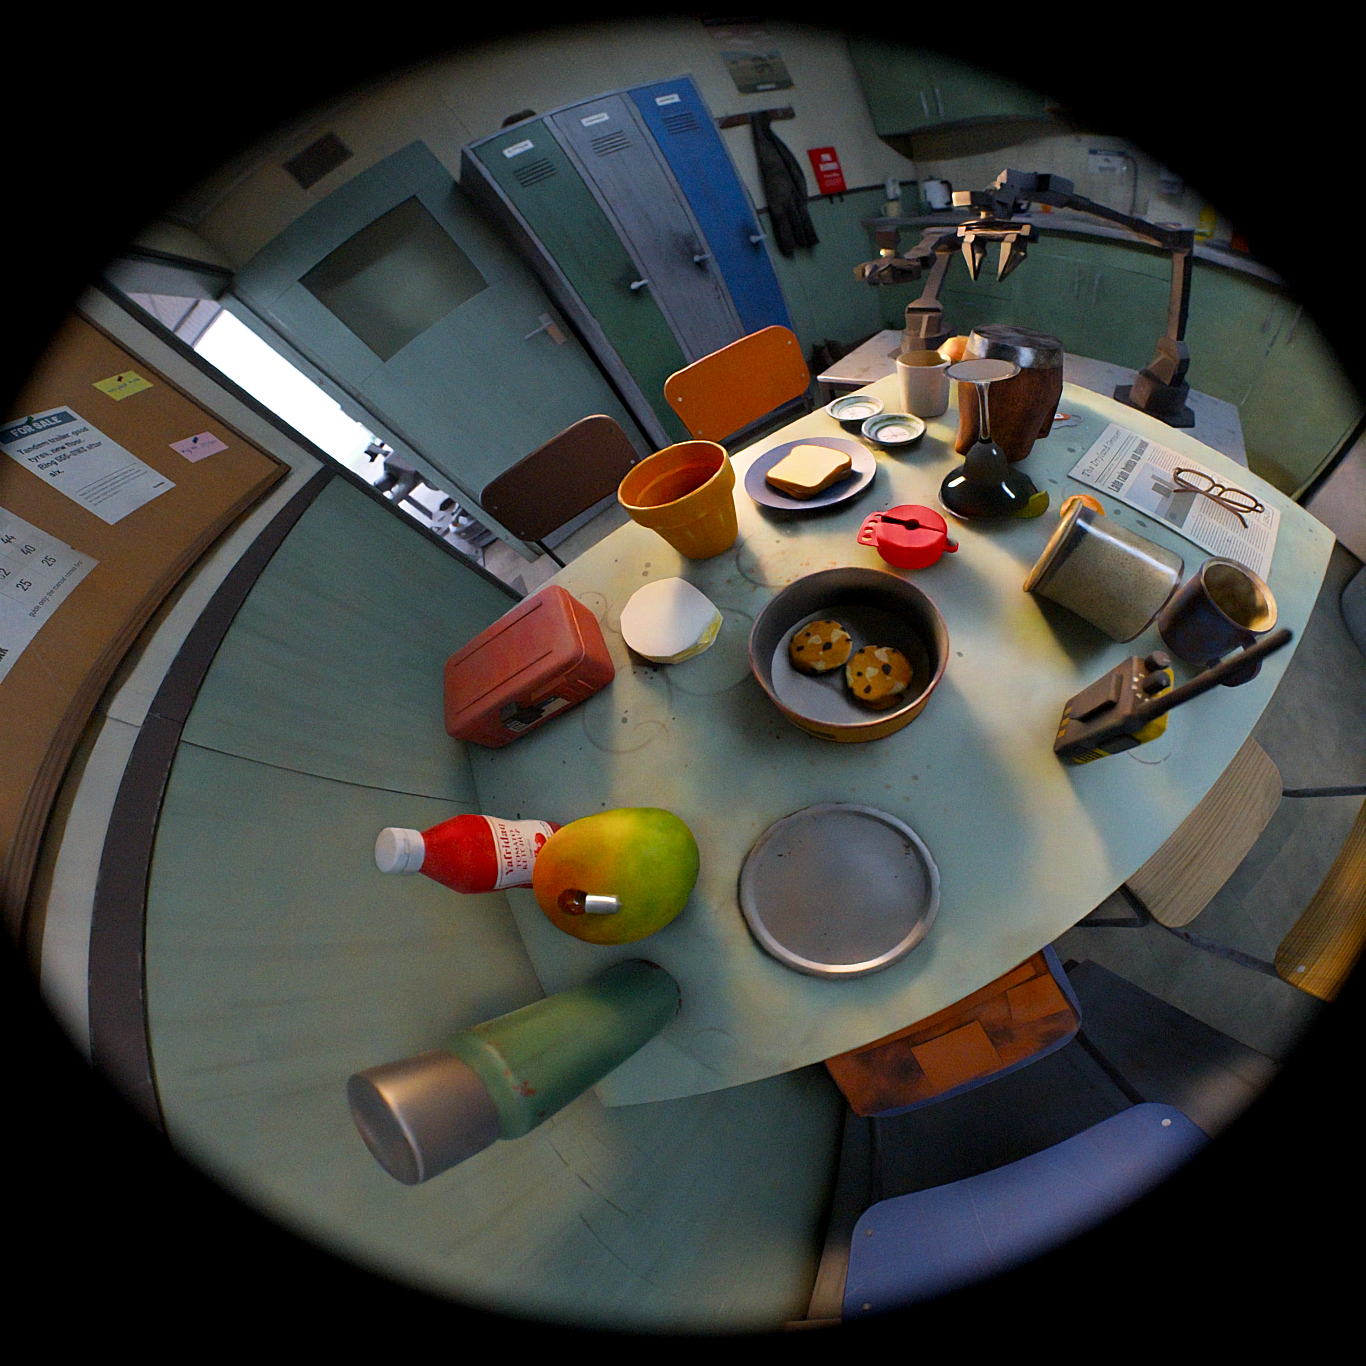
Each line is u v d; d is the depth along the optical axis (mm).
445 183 495
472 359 1107
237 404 380
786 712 318
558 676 418
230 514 311
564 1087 135
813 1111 425
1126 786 209
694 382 706
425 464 1366
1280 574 162
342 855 273
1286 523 160
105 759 113
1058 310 866
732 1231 143
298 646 365
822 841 299
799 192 915
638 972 276
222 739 221
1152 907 282
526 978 337
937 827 270
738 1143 285
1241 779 270
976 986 197
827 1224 178
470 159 402
